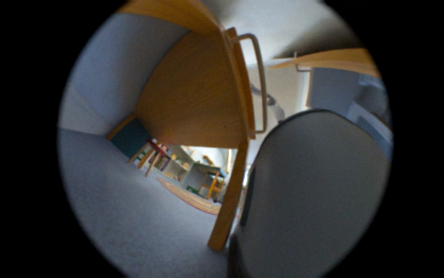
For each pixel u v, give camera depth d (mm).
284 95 1487
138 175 354
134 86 217
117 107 222
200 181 2829
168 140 637
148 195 225
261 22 102
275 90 1497
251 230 76
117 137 407
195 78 201
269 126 2268
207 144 456
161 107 342
